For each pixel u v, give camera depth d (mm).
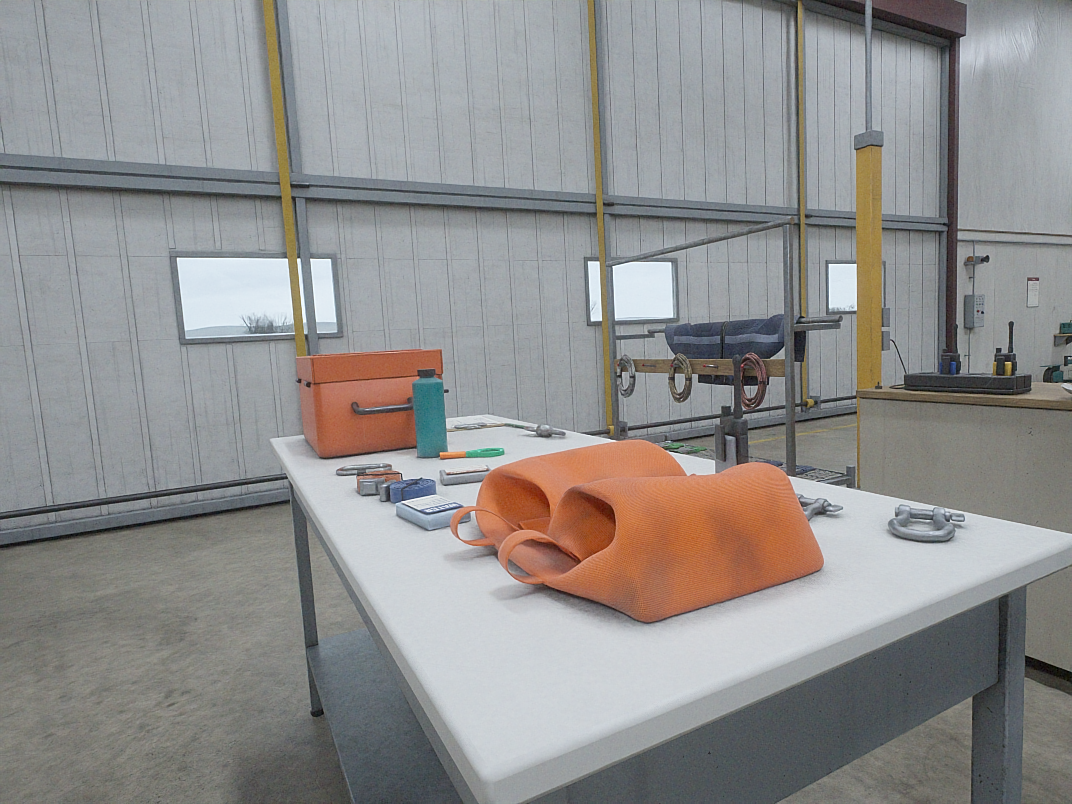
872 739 635
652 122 6400
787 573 628
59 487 4306
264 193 4706
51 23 4123
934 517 771
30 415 4207
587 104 6027
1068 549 698
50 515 4288
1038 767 1609
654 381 6629
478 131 5540
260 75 4713
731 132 6898
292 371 4954
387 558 775
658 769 504
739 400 1004
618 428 3974
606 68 6106
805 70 7265
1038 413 1899
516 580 680
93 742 1946
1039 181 9971
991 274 9408
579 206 5975
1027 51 9573
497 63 5577
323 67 4914
